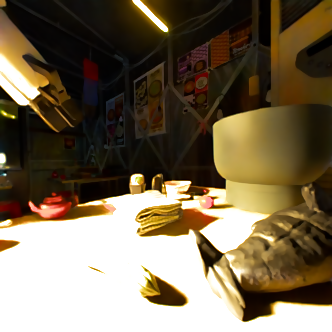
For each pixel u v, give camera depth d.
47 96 0.245
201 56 1.739
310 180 0.489
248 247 0.228
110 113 3.080
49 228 0.434
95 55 2.510
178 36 1.892
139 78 2.440
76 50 2.385
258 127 0.479
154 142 4.264
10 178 2.949
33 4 1.844
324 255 0.204
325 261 0.202
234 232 0.390
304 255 0.203
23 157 3.059
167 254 0.303
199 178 3.359
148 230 0.395
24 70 0.215
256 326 0.169
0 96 2.842
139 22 1.937
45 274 0.254
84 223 0.466
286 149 0.451
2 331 0.168
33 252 0.318
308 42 0.780
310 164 0.450
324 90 0.726
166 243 0.343
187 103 1.785
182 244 0.338
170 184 0.990
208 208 0.591
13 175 2.980
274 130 0.459
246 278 0.203
